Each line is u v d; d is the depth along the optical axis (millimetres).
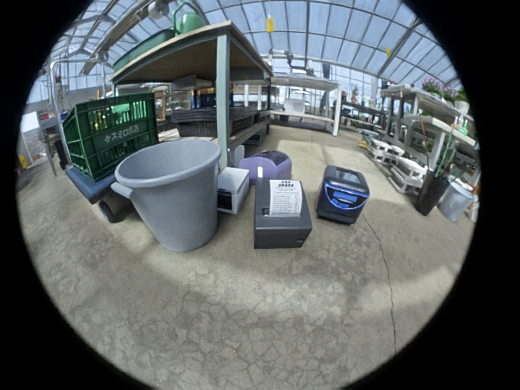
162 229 307
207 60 822
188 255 364
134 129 468
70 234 283
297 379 78
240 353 140
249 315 223
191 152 491
